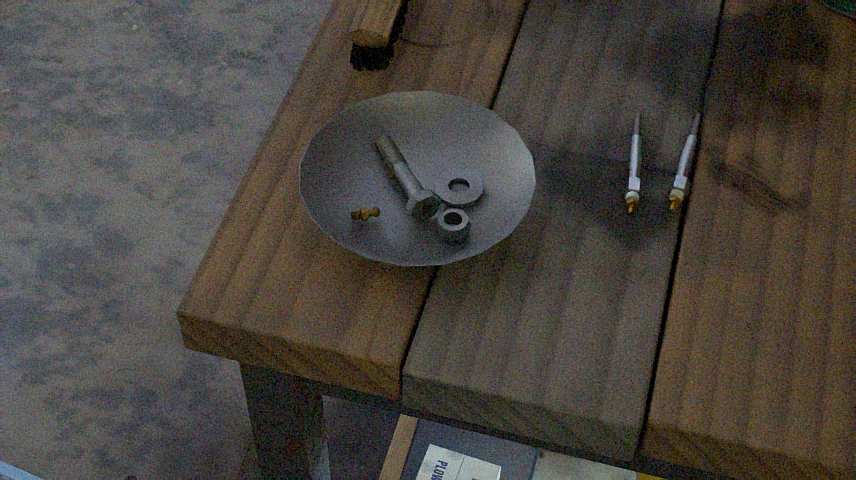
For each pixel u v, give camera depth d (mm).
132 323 1820
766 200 787
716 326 723
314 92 846
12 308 1835
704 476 731
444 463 1367
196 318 724
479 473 1359
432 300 733
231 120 2095
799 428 679
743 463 687
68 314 1829
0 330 1809
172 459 1675
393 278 743
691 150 802
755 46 881
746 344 715
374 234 751
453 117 803
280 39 2229
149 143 2058
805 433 677
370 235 751
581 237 766
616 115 836
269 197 784
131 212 1959
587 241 764
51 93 2132
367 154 795
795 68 868
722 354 710
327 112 834
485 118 795
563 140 820
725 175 801
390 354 707
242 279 741
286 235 764
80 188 1991
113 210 1962
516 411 699
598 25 896
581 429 695
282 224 770
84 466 1666
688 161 795
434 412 725
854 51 880
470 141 799
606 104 843
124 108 2111
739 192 791
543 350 711
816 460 667
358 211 752
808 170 804
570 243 763
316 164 771
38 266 1887
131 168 2021
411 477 1424
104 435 1698
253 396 804
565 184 793
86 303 1843
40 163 2026
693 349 712
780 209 782
